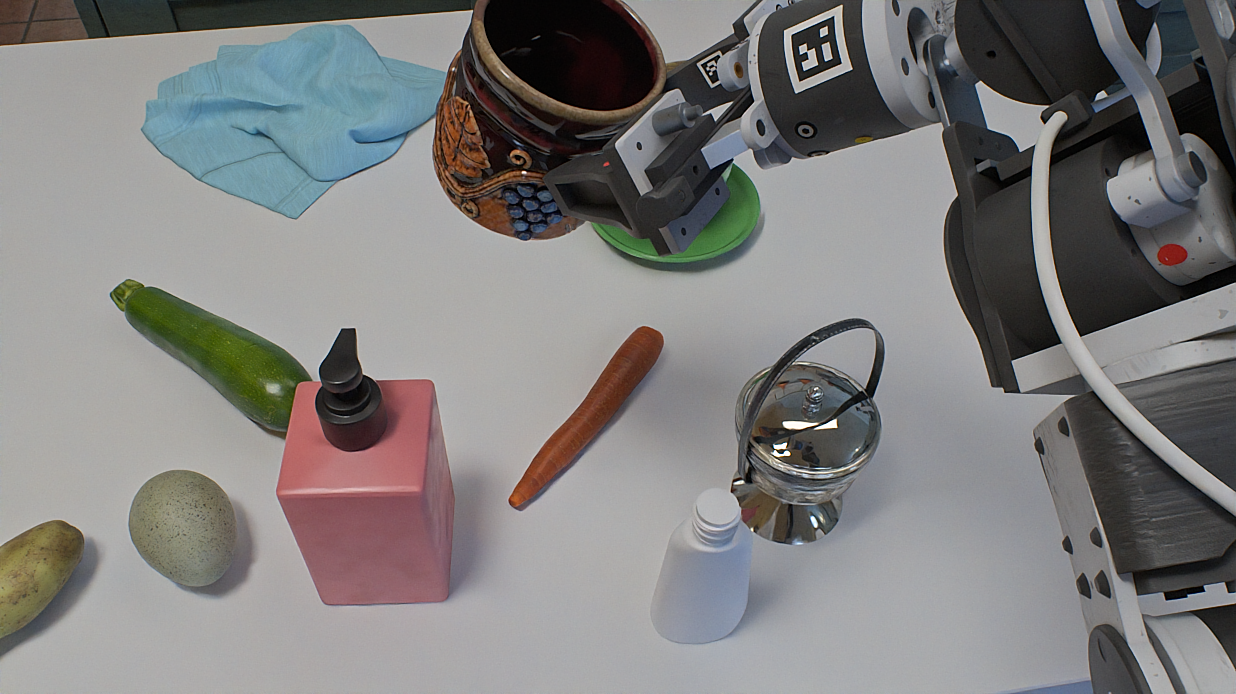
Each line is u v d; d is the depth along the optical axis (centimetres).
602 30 45.7
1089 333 30.1
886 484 68.5
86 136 90.9
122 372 73.7
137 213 84.6
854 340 76.7
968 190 32.3
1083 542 28.3
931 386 74.0
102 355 74.7
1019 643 61.3
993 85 32.9
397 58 99.4
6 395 72.2
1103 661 27.7
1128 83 26.6
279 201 85.4
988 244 30.7
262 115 91.2
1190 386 25.4
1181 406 25.3
